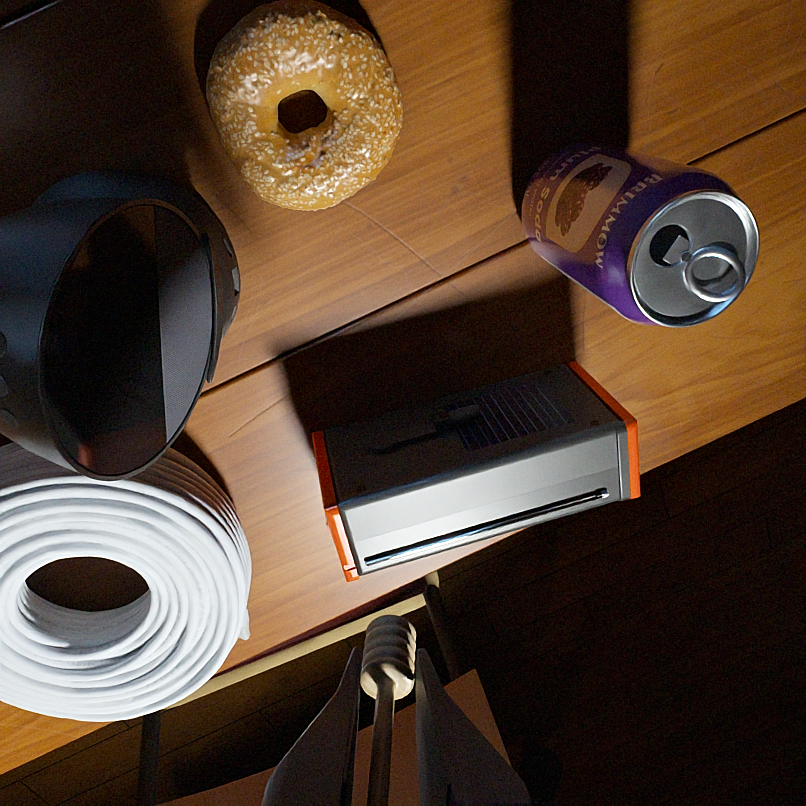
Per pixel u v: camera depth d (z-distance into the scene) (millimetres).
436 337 401
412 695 1612
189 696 872
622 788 1947
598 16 342
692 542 1575
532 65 346
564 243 315
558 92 354
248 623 454
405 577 475
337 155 321
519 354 416
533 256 391
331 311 381
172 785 1584
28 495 333
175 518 355
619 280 279
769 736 1980
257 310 373
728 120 378
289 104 332
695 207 267
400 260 376
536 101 354
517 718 1723
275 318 376
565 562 1523
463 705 725
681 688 1802
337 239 364
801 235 419
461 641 1566
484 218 375
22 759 478
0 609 358
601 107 362
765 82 373
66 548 349
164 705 404
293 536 442
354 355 395
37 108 312
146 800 760
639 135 372
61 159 323
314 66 303
